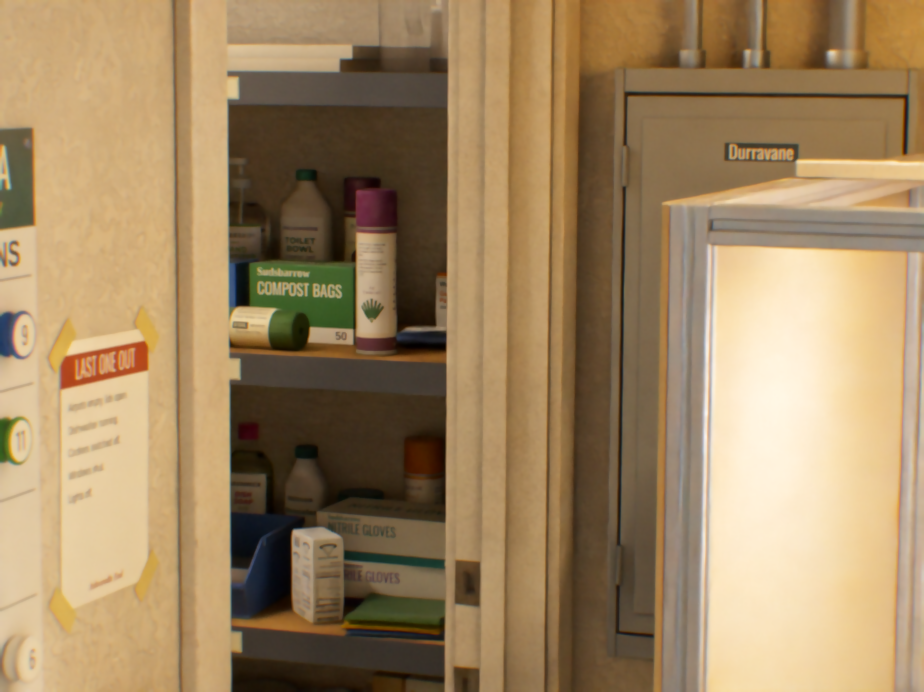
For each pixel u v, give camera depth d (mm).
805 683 2192
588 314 2910
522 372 2843
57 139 1620
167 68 1782
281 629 3250
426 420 3622
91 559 1696
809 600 2190
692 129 2735
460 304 2859
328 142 3620
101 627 1719
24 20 1568
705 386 1674
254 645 3266
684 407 1687
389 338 3210
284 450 3708
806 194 1954
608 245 2890
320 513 3402
